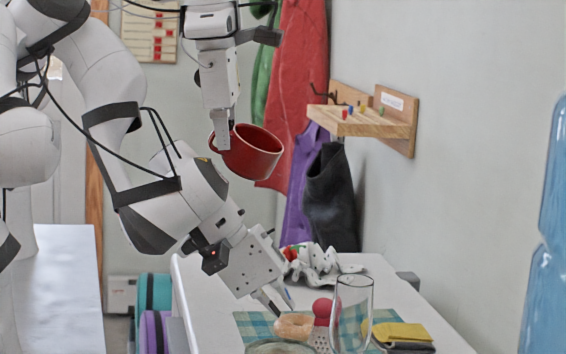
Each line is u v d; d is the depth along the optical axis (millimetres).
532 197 1381
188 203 1225
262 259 1353
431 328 1474
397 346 1339
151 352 2412
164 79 3355
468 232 1641
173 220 1225
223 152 1280
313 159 2362
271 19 1215
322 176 2289
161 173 1315
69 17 1239
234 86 1258
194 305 1515
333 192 2346
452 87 1734
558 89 1297
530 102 1392
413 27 1970
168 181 1226
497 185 1517
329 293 1628
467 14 1656
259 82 2953
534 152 1377
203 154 3463
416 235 1930
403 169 2029
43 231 1783
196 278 1662
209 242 1341
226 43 1217
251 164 1261
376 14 2256
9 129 1008
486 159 1566
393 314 1532
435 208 1818
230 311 1499
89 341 1239
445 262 1753
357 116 2031
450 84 1745
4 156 1003
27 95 1540
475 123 1618
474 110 1623
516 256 1432
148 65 3328
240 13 1222
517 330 1415
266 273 1361
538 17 1361
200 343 1348
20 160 1012
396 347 1339
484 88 1578
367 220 2309
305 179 2550
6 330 1068
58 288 1450
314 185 2303
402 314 1537
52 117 3295
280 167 2868
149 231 1217
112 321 3454
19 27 1231
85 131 1278
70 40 1277
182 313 1505
